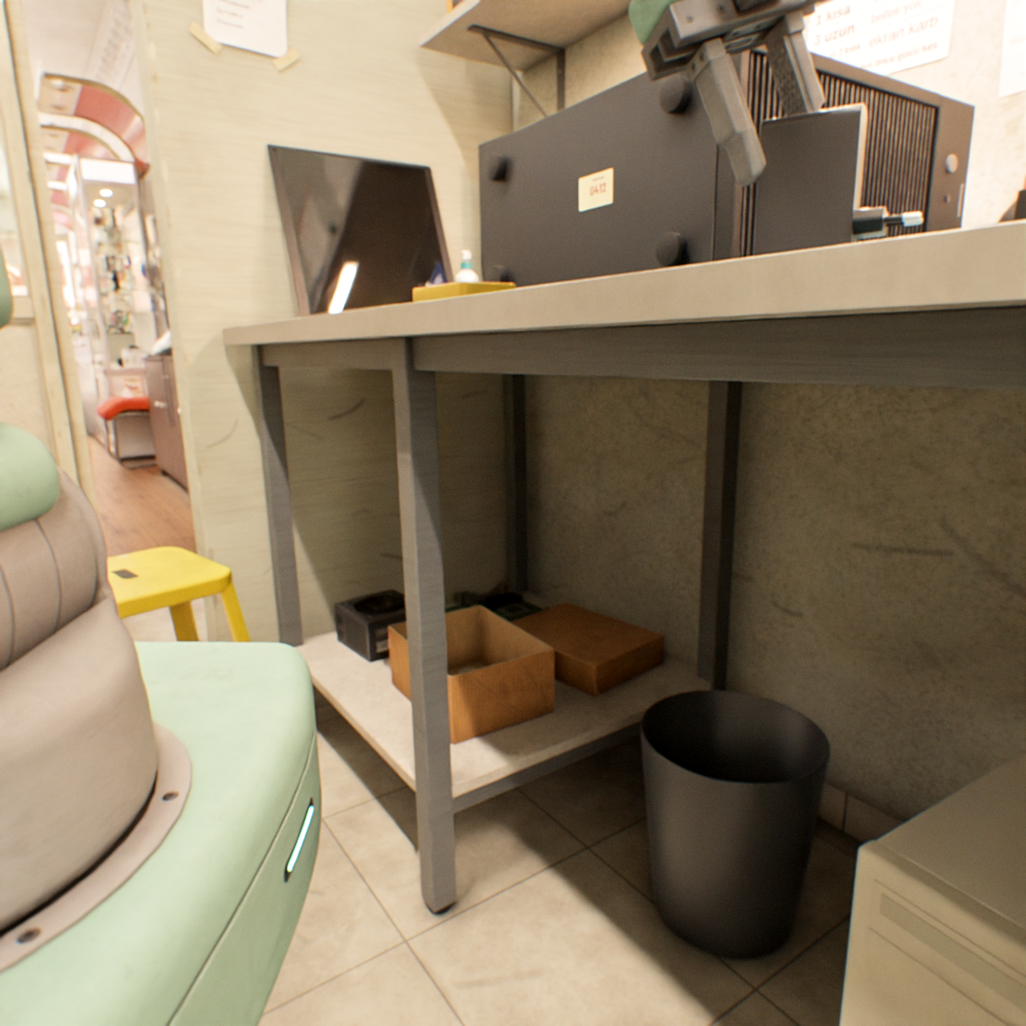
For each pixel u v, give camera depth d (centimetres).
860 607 114.0
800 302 38.2
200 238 135.8
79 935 20.9
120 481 470.3
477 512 182.1
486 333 72.8
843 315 41.8
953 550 101.2
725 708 111.5
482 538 184.4
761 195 45.0
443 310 68.9
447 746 99.8
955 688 103.7
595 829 122.9
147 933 21.4
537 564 186.6
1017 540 94.4
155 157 131.9
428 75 155.1
